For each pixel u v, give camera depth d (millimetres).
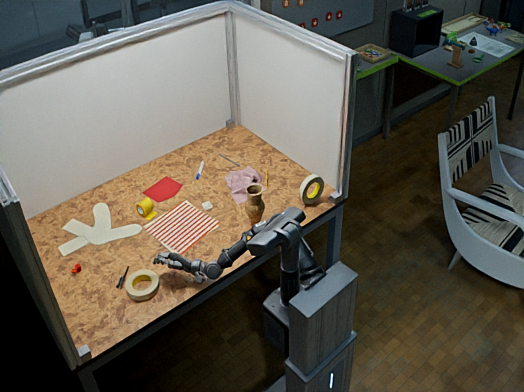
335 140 2273
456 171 2895
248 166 2493
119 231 2174
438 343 2713
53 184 2255
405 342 2723
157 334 2758
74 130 2219
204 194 2380
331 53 2024
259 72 2533
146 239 2143
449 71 3581
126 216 2257
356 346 2707
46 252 2073
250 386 2520
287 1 3001
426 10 3739
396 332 2775
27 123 2049
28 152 2106
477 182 3833
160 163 2574
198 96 2624
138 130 2458
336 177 2302
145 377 2546
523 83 5173
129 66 2276
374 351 2681
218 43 2565
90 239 2126
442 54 3814
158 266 2023
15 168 2092
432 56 3779
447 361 2623
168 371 2578
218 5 2417
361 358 2648
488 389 2484
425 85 4560
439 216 3528
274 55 2385
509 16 5499
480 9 4669
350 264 3178
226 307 2912
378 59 3527
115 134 2377
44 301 1450
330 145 2314
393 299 2958
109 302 1875
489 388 2488
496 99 4879
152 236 2158
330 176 2400
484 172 3934
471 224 2924
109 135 2357
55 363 2588
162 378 2545
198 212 2277
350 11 3428
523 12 5359
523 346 2679
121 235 2154
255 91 2624
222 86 2705
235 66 2656
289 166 2554
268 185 2421
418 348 2691
